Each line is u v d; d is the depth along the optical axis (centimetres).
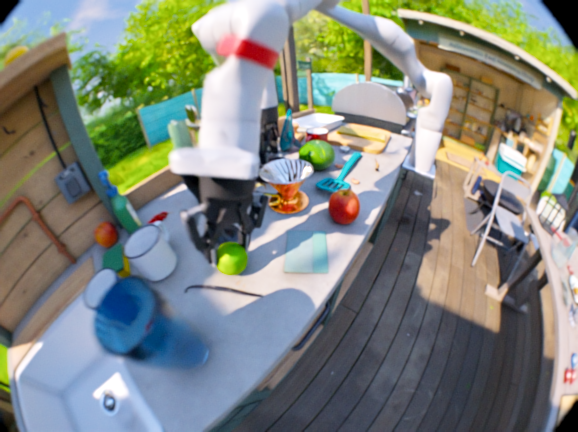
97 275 24.3
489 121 245.8
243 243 32.7
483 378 48.7
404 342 86.9
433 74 32.8
